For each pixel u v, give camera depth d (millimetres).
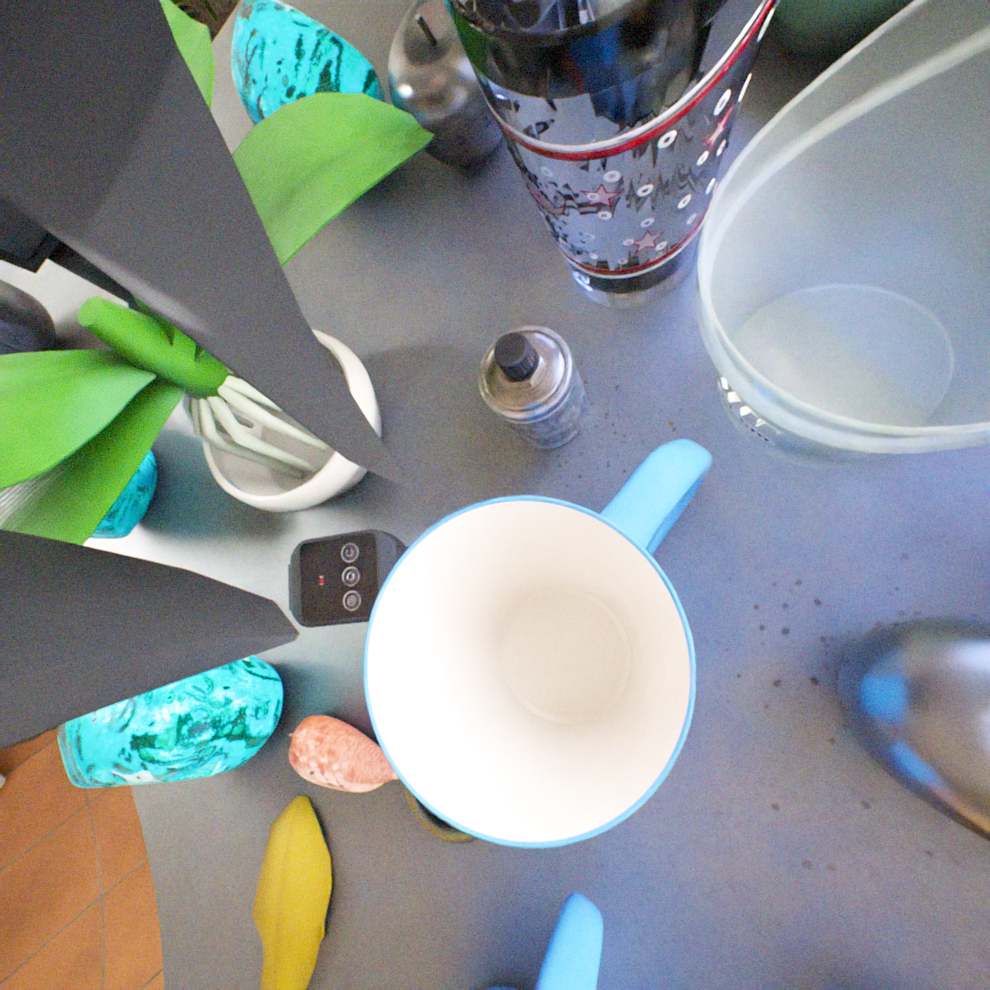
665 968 218
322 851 268
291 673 294
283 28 276
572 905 183
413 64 257
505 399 220
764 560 229
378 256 321
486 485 275
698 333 253
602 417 262
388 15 347
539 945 233
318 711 285
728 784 220
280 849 266
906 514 216
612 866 229
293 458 273
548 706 240
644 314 263
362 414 77
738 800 218
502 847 244
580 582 231
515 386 217
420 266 310
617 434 258
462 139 275
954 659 159
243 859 285
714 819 220
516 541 188
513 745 199
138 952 1282
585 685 238
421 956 248
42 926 1370
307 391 67
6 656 60
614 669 236
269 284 56
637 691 203
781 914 209
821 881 207
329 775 251
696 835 221
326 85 273
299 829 268
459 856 249
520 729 215
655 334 260
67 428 191
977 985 197
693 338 254
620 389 261
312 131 201
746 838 215
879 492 220
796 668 219
